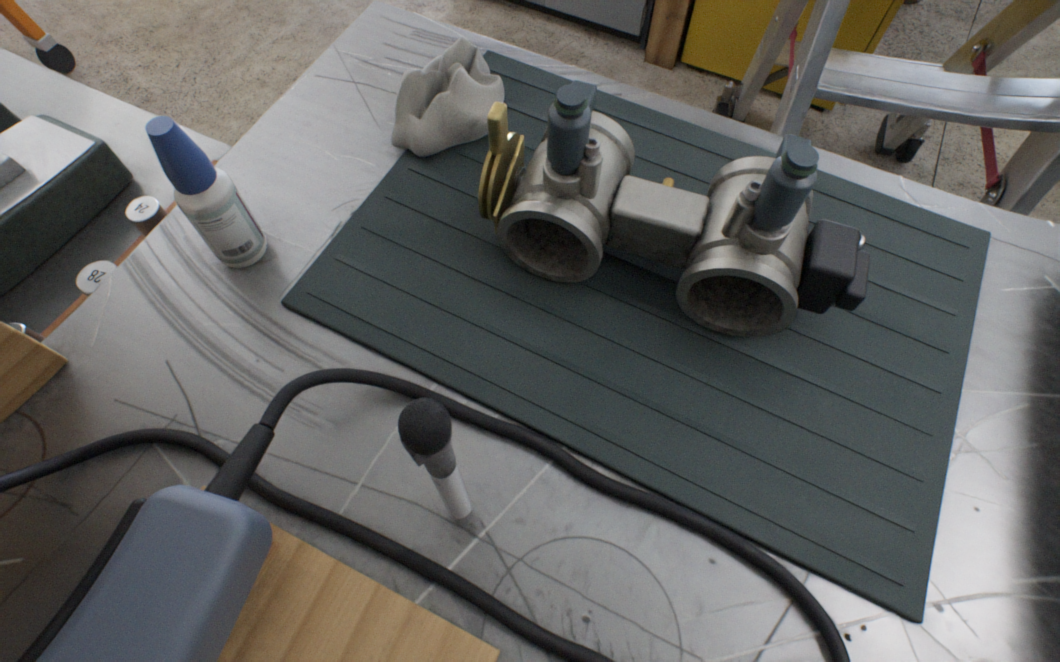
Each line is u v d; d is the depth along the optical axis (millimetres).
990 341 326
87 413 302
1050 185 968
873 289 336
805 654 254
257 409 304
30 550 272
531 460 293
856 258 288
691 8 1668
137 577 214
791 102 975
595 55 1782
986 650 257
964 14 1881
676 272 341
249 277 341
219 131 1622
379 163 382
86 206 520
